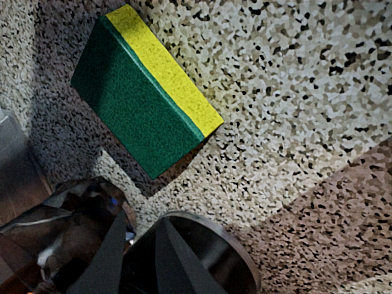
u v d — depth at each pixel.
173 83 0.190
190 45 0.183
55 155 0.346
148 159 0.221
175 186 0.261
